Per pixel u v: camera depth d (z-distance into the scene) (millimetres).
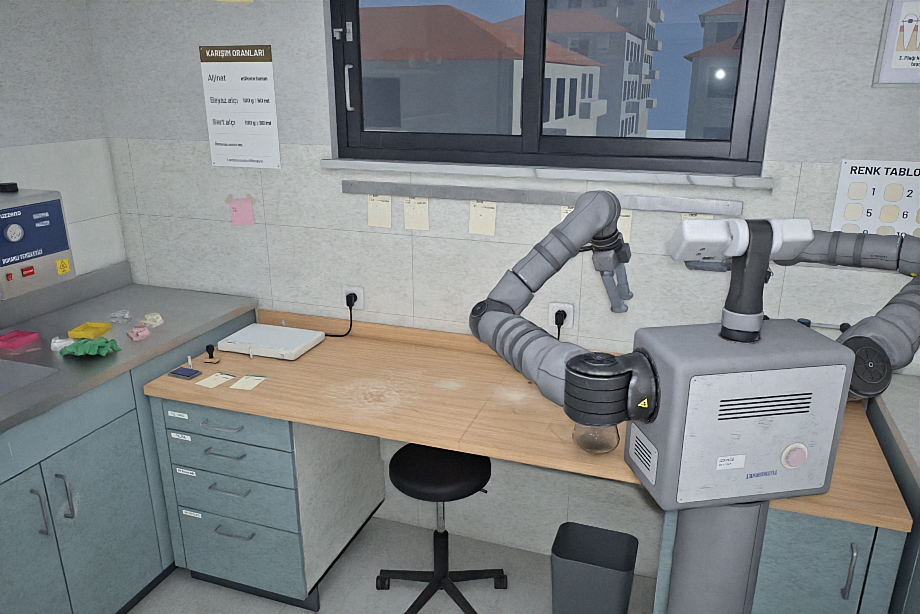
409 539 2723
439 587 2334
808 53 1864
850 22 1812
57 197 2263
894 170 1876
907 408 1816
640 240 2162
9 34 2313
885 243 1451
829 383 1124
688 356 1092
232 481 2204
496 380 2224
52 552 1954
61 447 1945
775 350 1117
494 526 2676
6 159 2350
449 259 2399
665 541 1755
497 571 2431
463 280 2405
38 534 1904
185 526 2342
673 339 1164
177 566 2564
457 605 2382
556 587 2209
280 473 2124
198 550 2357
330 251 2549
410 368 2316
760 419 1122
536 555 2632
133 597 2366
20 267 2165
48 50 2454
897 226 1914
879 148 1875
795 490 1184
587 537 2330
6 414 1778
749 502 1178
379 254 2485
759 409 1115
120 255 2858
